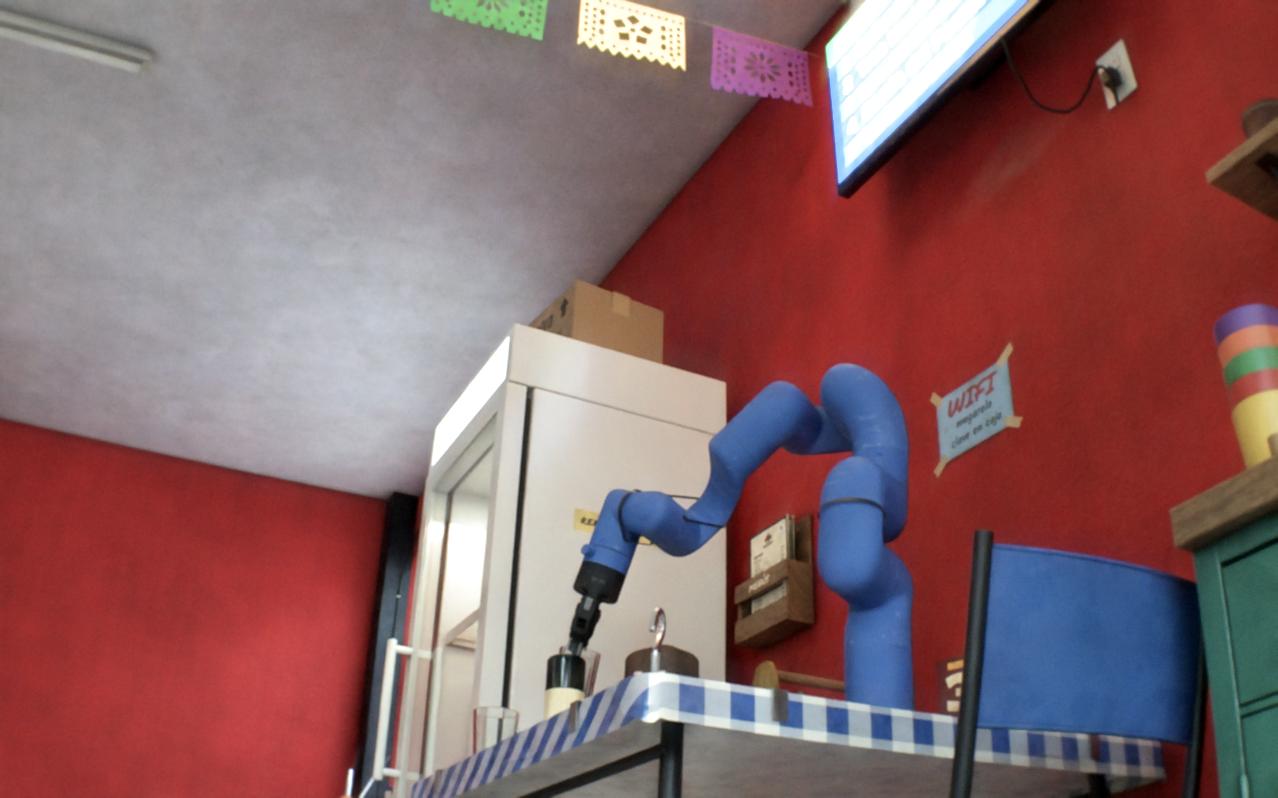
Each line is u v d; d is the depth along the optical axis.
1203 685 1.139
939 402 2.224
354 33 3.111
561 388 2.725
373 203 3.758
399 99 3.337
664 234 3.683
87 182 3.676
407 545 5.570
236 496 5.473
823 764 1.451
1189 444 1.636
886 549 1.655
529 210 3.768
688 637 2.594
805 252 2.844
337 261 4.040
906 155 2.532
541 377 2.714
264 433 5.189
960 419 2.153
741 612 2.582
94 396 4.955
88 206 3.787
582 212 3.769
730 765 1.463
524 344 2.732
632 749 1.398
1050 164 2.077
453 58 3.191
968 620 1.054
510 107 3.357
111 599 5.035
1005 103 2.242
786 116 3.109
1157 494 1.671
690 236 3.496
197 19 3.059
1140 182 1.850
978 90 2.335
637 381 2.827
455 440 2.969
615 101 3.323
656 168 3.570
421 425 5.062
